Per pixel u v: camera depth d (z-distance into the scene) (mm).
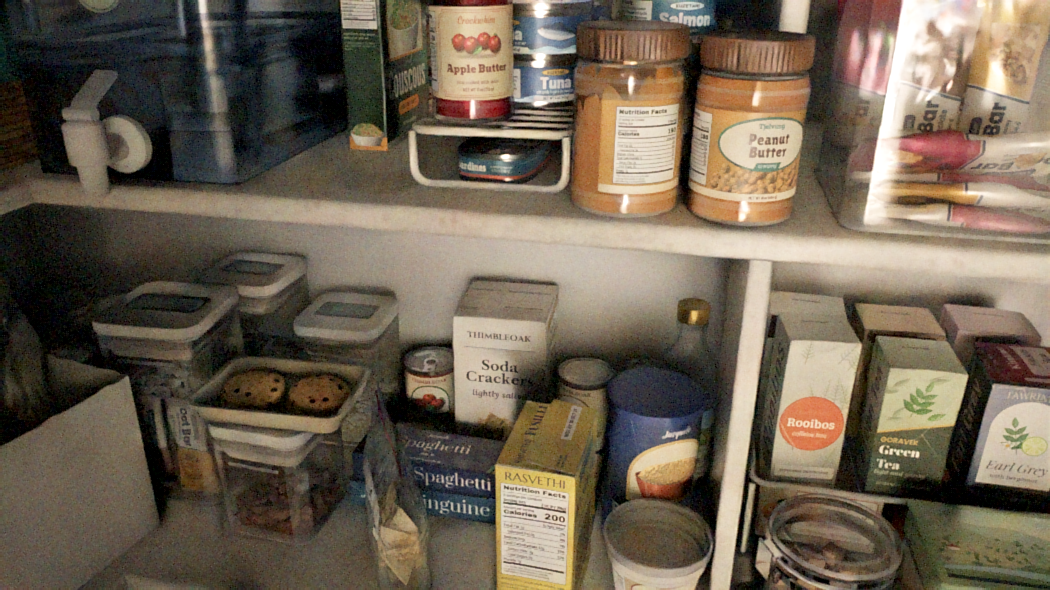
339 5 678
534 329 880
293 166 671
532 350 890
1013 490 735
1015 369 701
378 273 1045
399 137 747
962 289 893
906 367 714
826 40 826
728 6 833
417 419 990
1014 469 727
